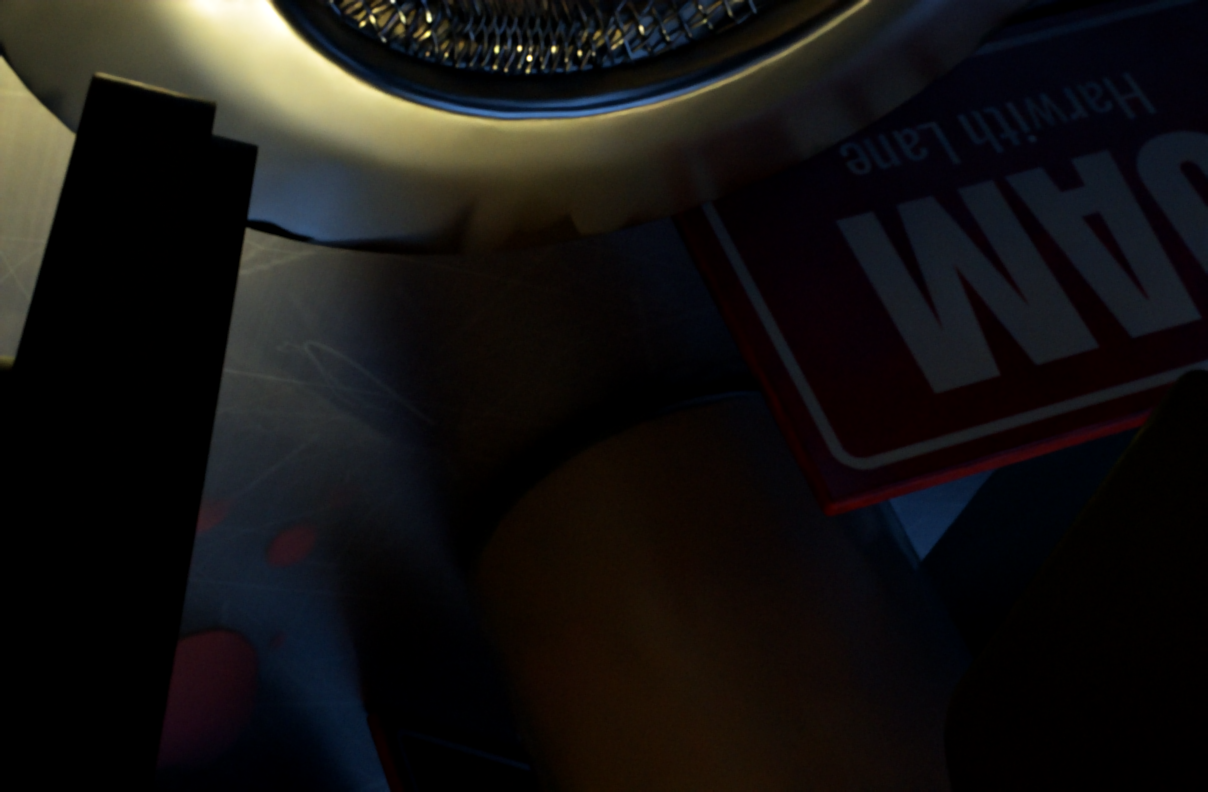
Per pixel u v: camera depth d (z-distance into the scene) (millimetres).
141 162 79
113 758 61
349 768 367
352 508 297
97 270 74
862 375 226
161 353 72
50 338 71
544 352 283
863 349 228
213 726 334
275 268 247
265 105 171
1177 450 96
